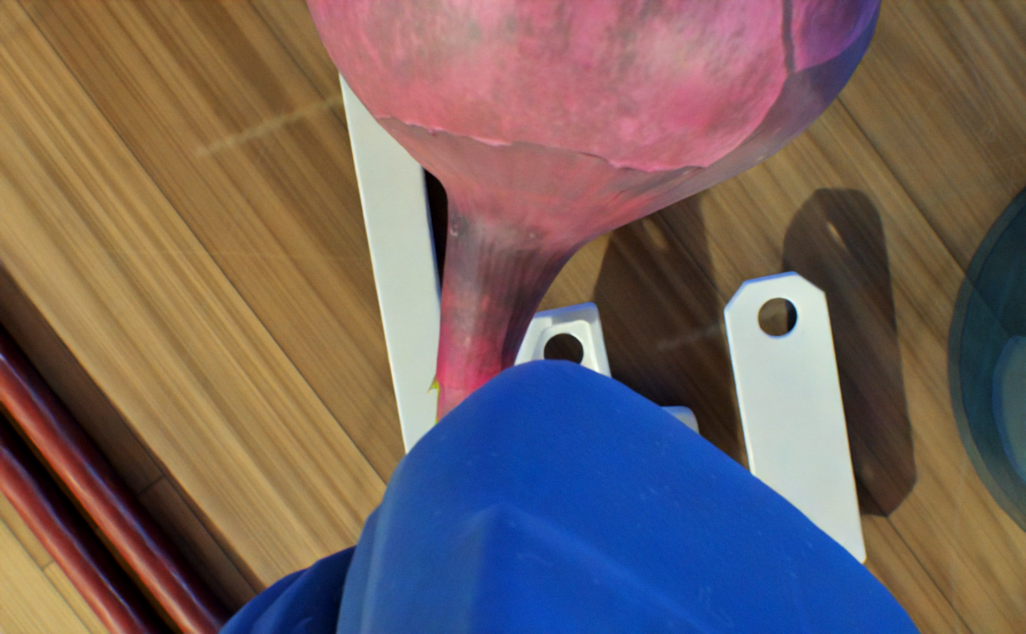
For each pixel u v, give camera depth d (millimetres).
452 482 67
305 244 235
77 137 238
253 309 239
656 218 224
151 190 238
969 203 215
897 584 228
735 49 155
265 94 231
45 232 243
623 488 73
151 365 244
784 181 219
